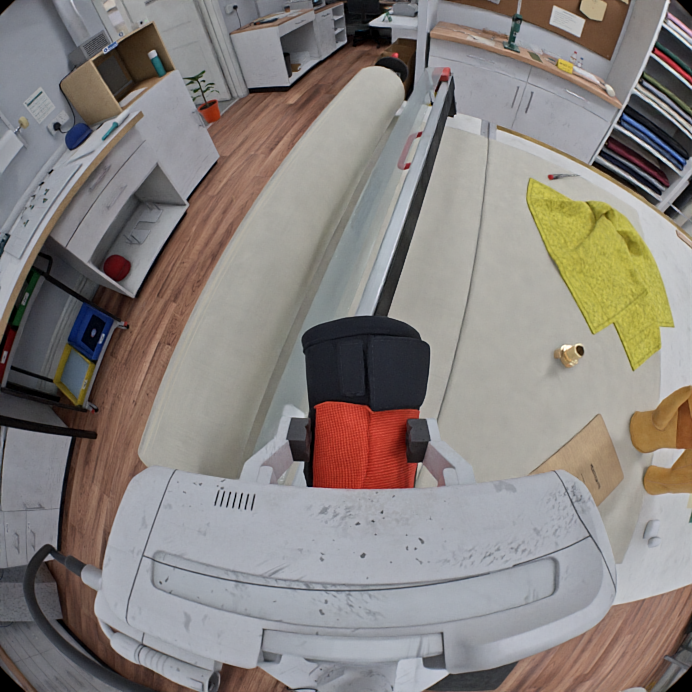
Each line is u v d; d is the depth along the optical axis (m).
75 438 1.367
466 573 0.072
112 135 0.887
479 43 0.948
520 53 0.920
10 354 0.768
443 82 0.487
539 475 0.101
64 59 0.577
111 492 1.262
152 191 1.629
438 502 0.097
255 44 1.729
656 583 0.232
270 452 0.129
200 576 0.072
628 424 0.373
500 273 0.481
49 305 1.325
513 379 0.425
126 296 1.649
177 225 1.765
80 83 0.708
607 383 0.402
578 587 0.054
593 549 0.063
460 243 0.505
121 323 1.498
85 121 1.013
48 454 1.091
